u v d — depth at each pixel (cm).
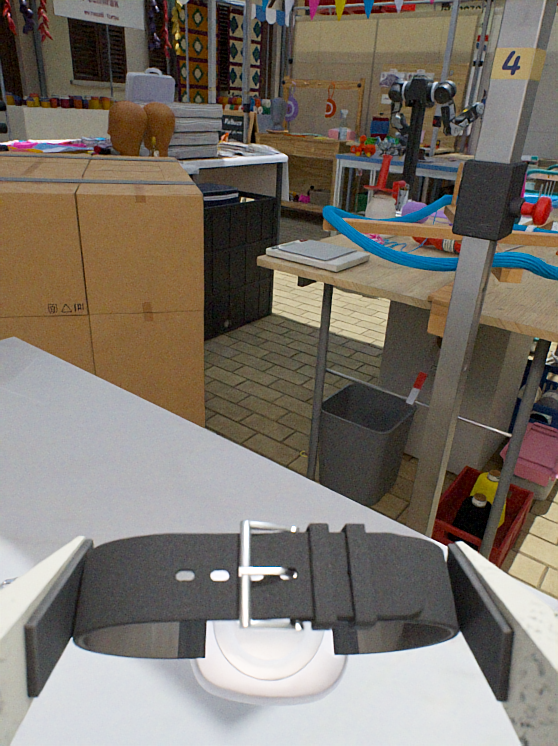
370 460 157.5
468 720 30.5
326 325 141.5
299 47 552.5
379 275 121.6
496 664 10.1
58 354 126.6
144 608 10.0
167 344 131.8
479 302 66.6
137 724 29.3
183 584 10.3
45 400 59.0
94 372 130.9
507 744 29.5
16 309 119.7
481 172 59.5
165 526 42.8
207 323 269.5
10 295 118.1
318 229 528.4
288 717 30.1
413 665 33.3
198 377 137.8
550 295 114.6
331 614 10.1
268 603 10.2
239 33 909.9
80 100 601.8
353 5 507.0
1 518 42.6
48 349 125.5
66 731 28.9
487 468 188.2
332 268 121.6
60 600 10.8
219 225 255.3
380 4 492.9
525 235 104.4
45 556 39.4
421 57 487.6
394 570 10.8
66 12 539.7
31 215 112.2
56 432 53.6
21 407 57.4
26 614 9.8
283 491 47.3
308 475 162.6
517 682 9.7
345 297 346.6
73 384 62.5
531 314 103.1
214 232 254.1
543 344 110.4
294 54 557.9
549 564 149.6
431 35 477.1
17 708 9.5
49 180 124.3
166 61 842.6
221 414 211.2
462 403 171.6
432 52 481.0
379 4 493.3
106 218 115.9
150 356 132.1
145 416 57.1
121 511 44.0
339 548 10.9
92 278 120.7
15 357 67.9
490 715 30.8
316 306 328.4
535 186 265.5
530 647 9.2
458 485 163.9
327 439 164.4
